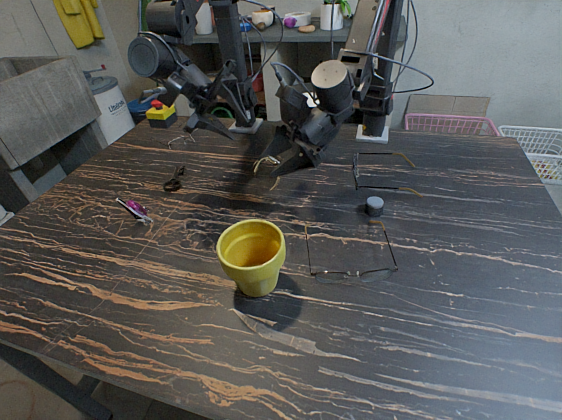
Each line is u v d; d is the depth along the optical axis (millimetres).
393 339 426
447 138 837
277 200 680
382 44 689
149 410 1061
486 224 581
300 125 571
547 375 375
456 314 447
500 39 1818
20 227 670
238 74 822
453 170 722
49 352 444
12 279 556
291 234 597
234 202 685
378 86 741
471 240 553
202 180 761
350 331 439
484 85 2001
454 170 721
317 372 400
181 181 764
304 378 395
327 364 407
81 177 813
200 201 697
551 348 399
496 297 463
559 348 398
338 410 365
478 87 2019
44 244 622
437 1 1786
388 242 525
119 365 423
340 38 1555
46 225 669
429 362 399
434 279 496
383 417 356
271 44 1703
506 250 530
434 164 746
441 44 1921
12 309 505
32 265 580
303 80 2107
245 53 2293
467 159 753
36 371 756
